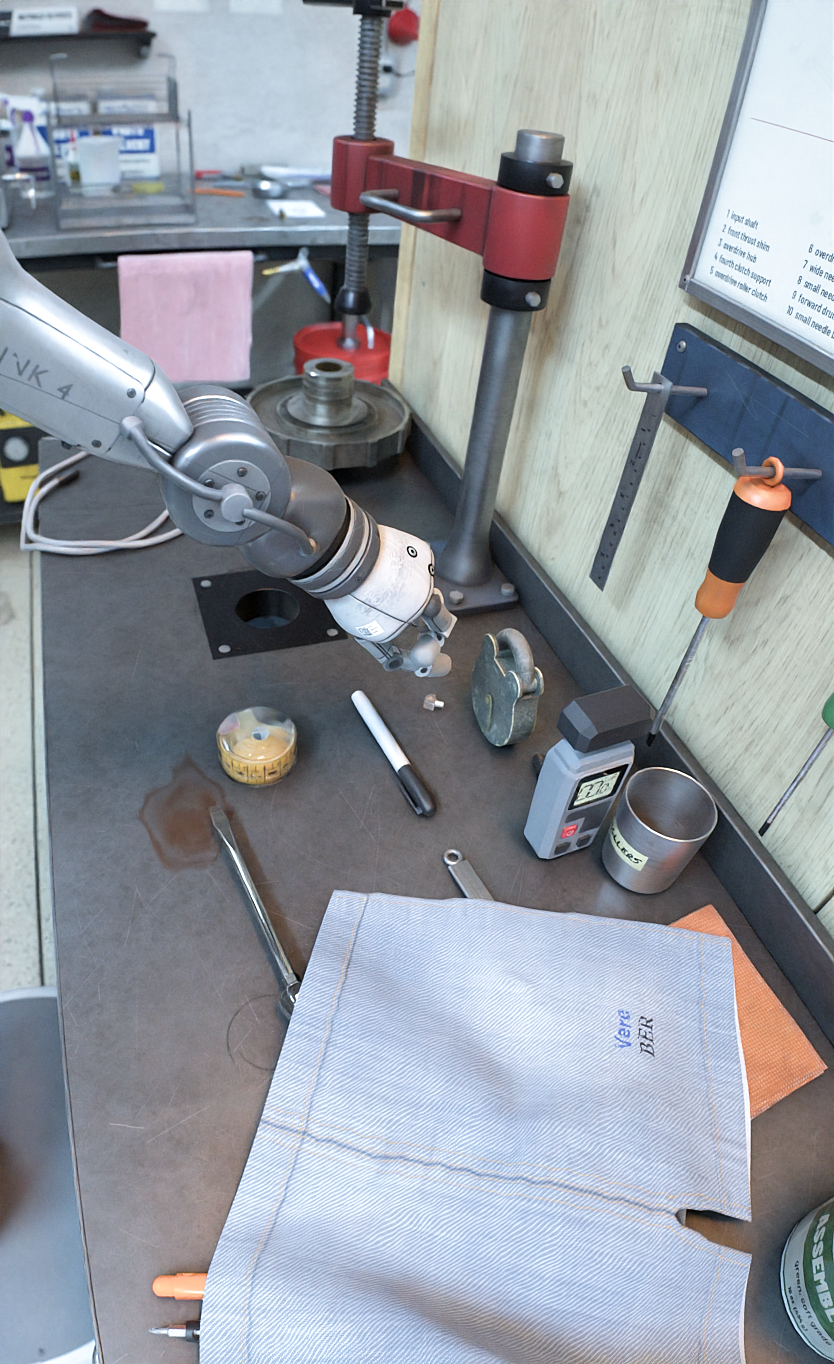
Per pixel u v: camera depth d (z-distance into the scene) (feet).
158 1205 1.261
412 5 7.041
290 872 1.777
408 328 3.262
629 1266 1.151
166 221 5.740
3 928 4.604
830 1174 1.357
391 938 1.663
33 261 5.568
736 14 1.352
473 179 1.945
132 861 1.765
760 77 1.306
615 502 1.798
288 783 1.966
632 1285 1.139
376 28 1.974
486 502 2.407
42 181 6.299
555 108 1.991
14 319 0.950
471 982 1.586
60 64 6.492
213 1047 1.475
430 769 2.037
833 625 1.483
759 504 1.337
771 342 1.493
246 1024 1.514
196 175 7.206
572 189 2.005
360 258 2.421
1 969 4.413
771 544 1.602
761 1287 1.212
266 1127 1.301
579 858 1.867
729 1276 1.198
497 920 1.680
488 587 2.591
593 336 2.057
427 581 1.528
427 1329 1.037
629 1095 1.374
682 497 1.843
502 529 2.634
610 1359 1.083
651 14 1.568
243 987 1.570
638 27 1.618
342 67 7.276
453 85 2.487
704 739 1.917
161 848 1.794
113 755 1.988
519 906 1.726
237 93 7.160
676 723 2.014
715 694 1.852
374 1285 1.142
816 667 1.542
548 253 1.878
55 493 2.893
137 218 5.657
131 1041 1.468
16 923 4.638
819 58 1.175
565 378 2.222
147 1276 1.178
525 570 2.519
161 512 2.846
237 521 1.210
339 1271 1.165
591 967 1.601
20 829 5.137
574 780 1.620
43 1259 2.761
